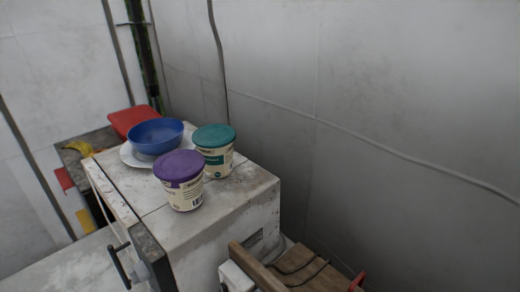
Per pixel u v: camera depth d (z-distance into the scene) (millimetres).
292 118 765
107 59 1149
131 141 707
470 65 425
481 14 390
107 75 1172
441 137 502
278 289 490
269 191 666
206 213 588
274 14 644
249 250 705
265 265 628
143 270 540
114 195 642
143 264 547
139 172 710
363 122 609
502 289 509
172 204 576
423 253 621
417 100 500
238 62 814
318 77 650
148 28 1152
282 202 950
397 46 488
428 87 476
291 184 885
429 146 522
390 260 683
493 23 387
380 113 568
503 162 452
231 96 905
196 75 1015
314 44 616
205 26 837
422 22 442
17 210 1132
